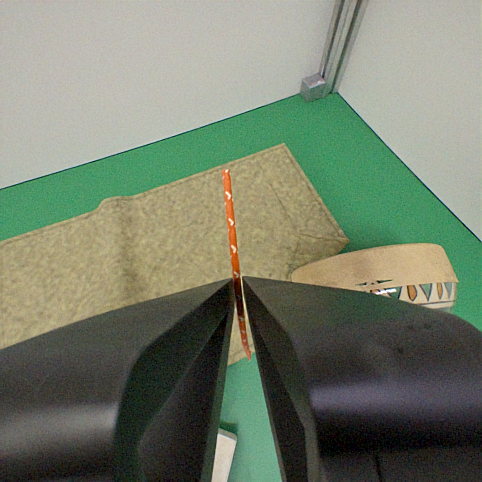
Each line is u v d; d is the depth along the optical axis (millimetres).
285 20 455
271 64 511
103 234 442
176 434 55
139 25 379
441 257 251
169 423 57
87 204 482
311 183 487
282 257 419
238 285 92
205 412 58
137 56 408
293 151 523
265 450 317
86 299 394
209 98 515
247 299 85
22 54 357
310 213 454
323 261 264
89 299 391
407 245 243
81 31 360
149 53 411
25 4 322
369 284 236
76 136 473
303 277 286
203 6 391
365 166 500
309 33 493
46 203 486
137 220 459
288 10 445
